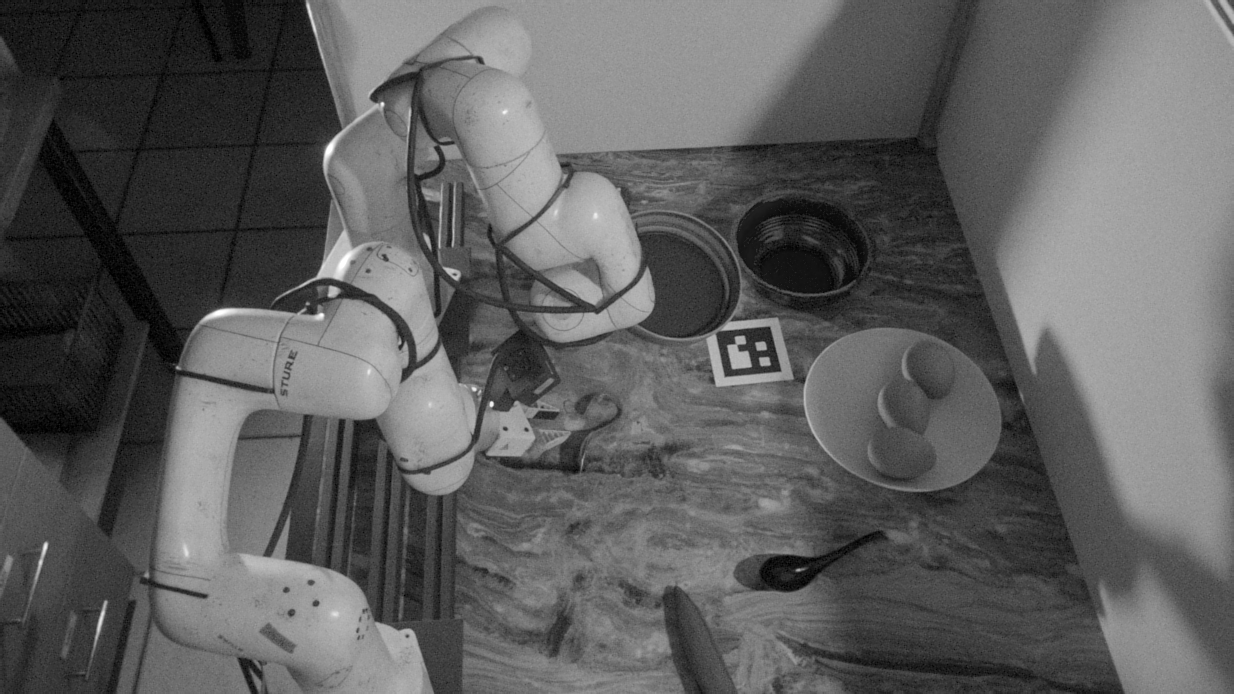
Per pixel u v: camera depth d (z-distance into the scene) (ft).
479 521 3.949
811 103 4.953
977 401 4.145
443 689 3.458
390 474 3.975
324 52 4.460
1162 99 3.137
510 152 2.995
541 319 3.402
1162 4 3.110
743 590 3.784
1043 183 3.957
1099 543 3.677
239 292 8.052
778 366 4.361
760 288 4.403
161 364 2.836
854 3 4.514
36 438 6.458
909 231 4.803
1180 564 3.179
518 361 3.562
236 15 9.361
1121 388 3.469
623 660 3.634
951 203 4.906
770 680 3.591
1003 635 3.681
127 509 6.964
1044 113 3.916
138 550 6.790
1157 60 3.152
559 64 4.673
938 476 3.974
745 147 5.132
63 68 9.616
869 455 3.938
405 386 3.111
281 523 2.939
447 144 3.155
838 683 3.584
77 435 6.537
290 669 2.859
